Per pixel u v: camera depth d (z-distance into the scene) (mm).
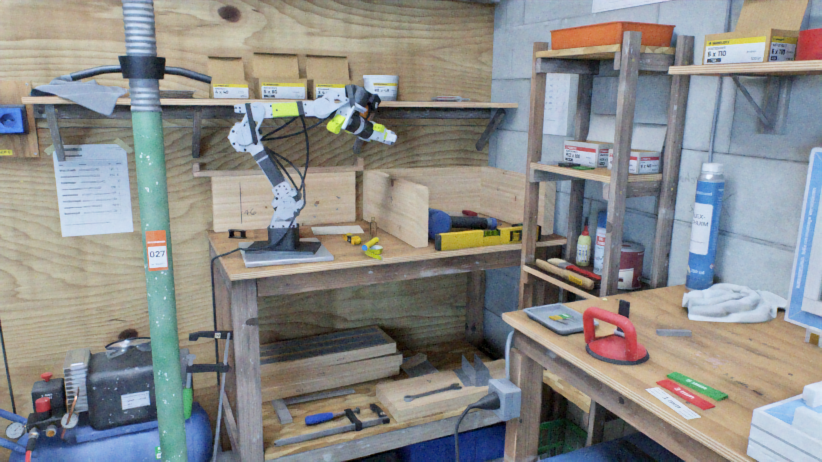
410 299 2563
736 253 1539
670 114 1635
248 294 1693
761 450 820
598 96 1947
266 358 2161
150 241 1311
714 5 1541
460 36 2408
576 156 1879
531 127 1898
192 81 2025
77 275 2000
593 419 1738
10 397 1834
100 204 1984
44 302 1975
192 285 2165
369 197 2293
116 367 1801
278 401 2108
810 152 1351
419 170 2386
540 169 1873
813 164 1274
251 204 2141
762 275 1479
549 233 2170
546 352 1288
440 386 2170
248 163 2160
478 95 2498
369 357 2283
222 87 1938
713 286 1533
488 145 2569
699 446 942
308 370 2182
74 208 1954
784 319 1359
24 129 1805
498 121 2373
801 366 1125
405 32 2307
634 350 1104
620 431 1976
